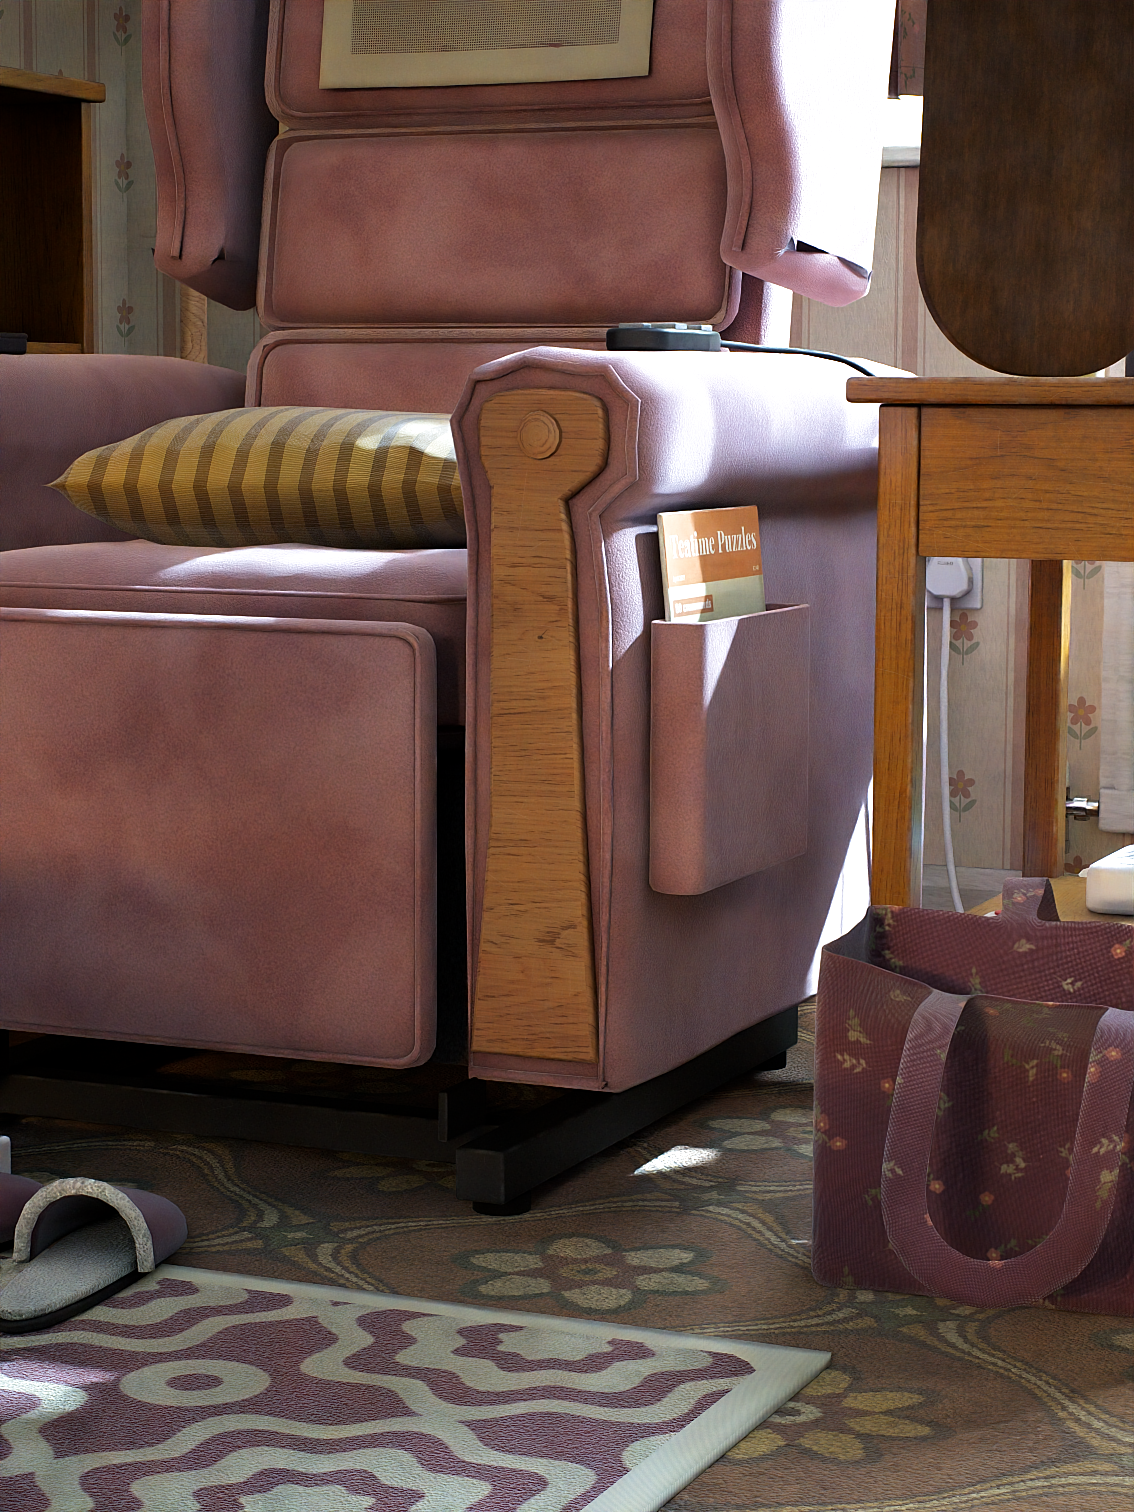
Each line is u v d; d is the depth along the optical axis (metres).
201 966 2.295
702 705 2.173
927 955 2.263
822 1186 2.147
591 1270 2.195
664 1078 2.595
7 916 2.359
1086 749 3.384
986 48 2.382
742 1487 1.760
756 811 2.277
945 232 2.389
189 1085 2.537
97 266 3.739
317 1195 2.397
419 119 2.854
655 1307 2.107
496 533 2.171
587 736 2.170
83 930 2.330
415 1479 1.746
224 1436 1.817
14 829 2.348
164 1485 1.735
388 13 2.845
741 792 2.247
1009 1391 1.933
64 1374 1.930
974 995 2.062
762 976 2.444
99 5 3.714
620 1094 2.510
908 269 3.409
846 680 2.589
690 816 2.180
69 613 2.325
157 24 2.826
